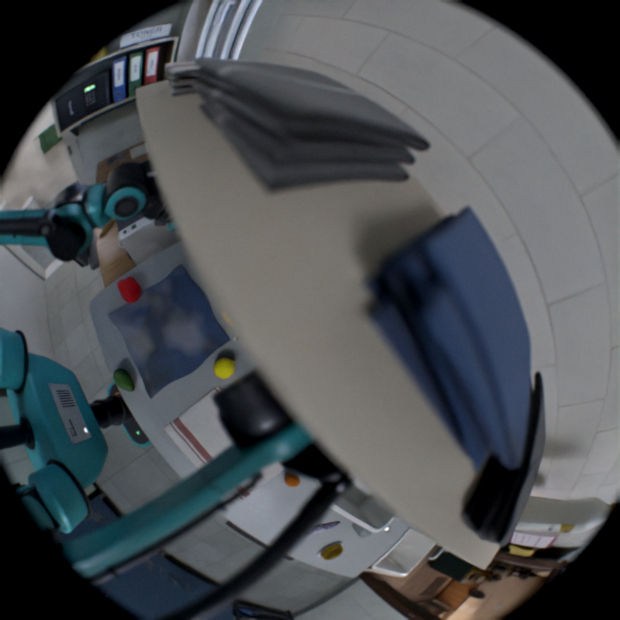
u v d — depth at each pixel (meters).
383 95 0.136
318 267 0.093
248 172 0.092
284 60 0.143
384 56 0.083
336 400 0.079
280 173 0.085
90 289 0.928
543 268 0.126
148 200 0.169
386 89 0.127
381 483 0.076
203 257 0.072
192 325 0.534
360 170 0.115
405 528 0.605
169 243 0.658
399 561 0.623
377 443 0.081
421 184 0.194
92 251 0.671
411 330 0.097
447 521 0.085
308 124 0.059
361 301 0.098
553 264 0.112
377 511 0.509
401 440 0.087
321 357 0.082
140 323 0.462
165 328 0.498
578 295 0.092
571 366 0.118
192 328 0.533
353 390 0.083
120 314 0.433
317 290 0.089
